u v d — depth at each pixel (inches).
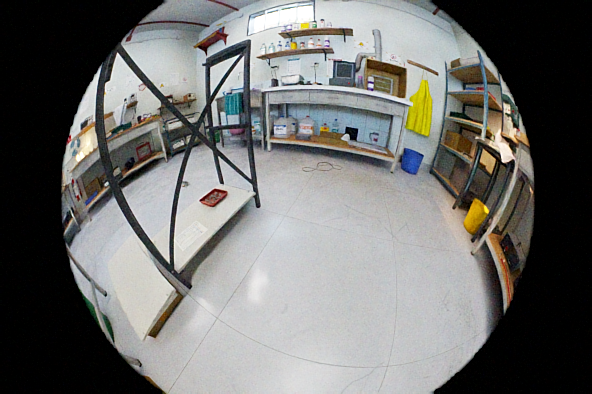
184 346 7.55
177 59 49.26
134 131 37.82
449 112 39.34
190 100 77.55
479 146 17.95
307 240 25.82
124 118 34.90
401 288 16.39
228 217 23.75
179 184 13.17
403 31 23.59
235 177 46.36
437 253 20.34
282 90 51.14
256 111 82.32
